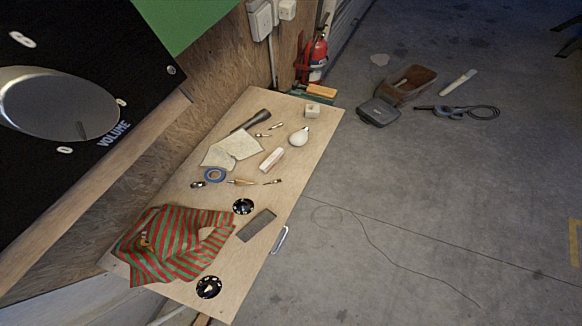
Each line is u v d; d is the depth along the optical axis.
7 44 0.071
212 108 0.589
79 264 0.432
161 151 0.487
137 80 0.119
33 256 0.120
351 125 1.644
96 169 0.129
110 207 0.431
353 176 1.450
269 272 1.184
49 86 0.076
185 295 0.445
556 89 1.828
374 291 1.145
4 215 0.094
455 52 2.043
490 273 1.187
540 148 1.558
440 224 1.307
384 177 1.448
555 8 2.395
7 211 0.094
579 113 1.709
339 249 1.239
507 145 1.568
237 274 0.463
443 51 2.049
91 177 0.129
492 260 1.217
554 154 1.535
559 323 1.085
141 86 0.123
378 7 2.388
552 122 1.666
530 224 1.309
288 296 1.133
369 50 2.050
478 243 1.258
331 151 1.538
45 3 0.074
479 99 1.772
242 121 0.651
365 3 2.035
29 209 0.102
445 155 1.528
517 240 1.267
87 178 0.127
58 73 0.077
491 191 1.405
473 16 2.317
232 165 0.580
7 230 0.098
